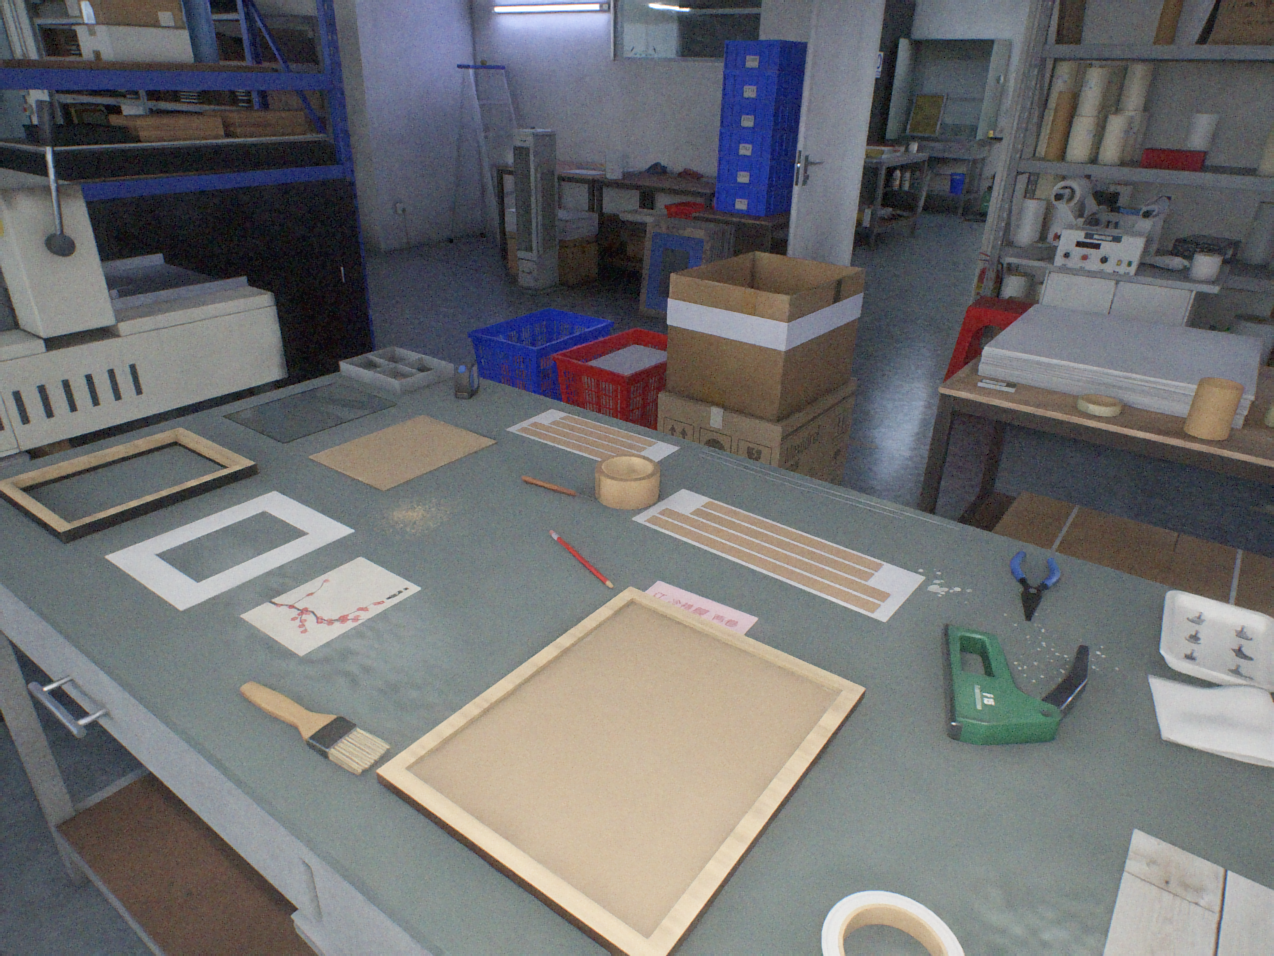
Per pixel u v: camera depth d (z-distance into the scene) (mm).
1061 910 680
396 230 7356
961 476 3432
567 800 752
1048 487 3358
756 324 2661
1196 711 892
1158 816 770
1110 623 1044
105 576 1087
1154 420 1959
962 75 9928
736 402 2816
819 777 803
